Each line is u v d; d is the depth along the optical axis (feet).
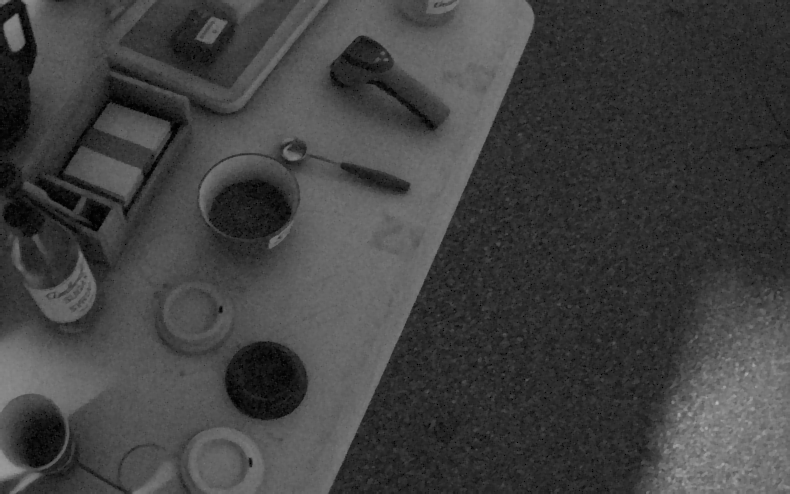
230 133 3.169
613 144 6.567
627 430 5.266
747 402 5.478
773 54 7.607
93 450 2.443
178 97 2.927
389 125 3.290
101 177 2.824
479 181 6.176
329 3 3.621
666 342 5.662
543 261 5.883
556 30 7.195
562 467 5.078
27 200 1.922
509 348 5.487
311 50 3.448
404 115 3.327
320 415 2.630
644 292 5.860
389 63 3.174
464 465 5.014
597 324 5.669
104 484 2.391
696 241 6.174
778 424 5.407
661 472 5.126
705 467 5.174
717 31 7.617
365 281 2.911
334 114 3.283
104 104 3.024
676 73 7.158
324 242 2.971
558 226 6.061
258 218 2.852
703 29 7.589
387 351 2.789
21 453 2.262
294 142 3.152
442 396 5.245
